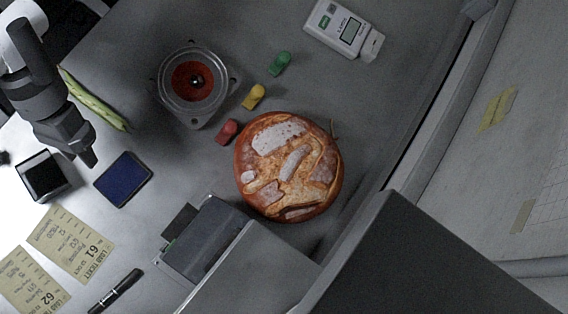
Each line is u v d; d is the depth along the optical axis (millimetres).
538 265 377
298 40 1223
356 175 1106
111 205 1037
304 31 1234
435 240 245
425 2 1300
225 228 908
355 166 1114
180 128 1117
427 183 832
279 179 990
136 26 1200
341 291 232
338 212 1069
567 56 632
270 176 996
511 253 463
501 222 530
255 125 1060
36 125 832
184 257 892
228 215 922
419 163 846
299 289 533
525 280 403
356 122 1156
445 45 1206
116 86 1140
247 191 1013
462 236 595
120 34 1188
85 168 1062
